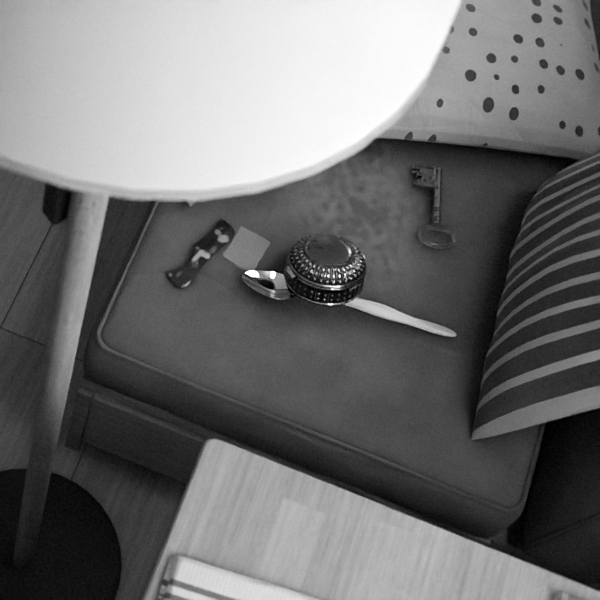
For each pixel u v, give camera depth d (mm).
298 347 1650
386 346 1681
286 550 1199
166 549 1173
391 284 1727
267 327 1652
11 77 581
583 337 1490
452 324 1718
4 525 1873
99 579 1873
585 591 1249
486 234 1794
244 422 1628
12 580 1840
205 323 1635
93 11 536
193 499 1200
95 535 1900
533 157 1871
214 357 1618
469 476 1628
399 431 1632
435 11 628
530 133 1804
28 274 2079
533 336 1552
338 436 1616
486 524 1658
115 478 1964
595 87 1844
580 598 1245
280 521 1210
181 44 552
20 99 591
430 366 1682
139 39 548
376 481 1653
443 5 635
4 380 1992
